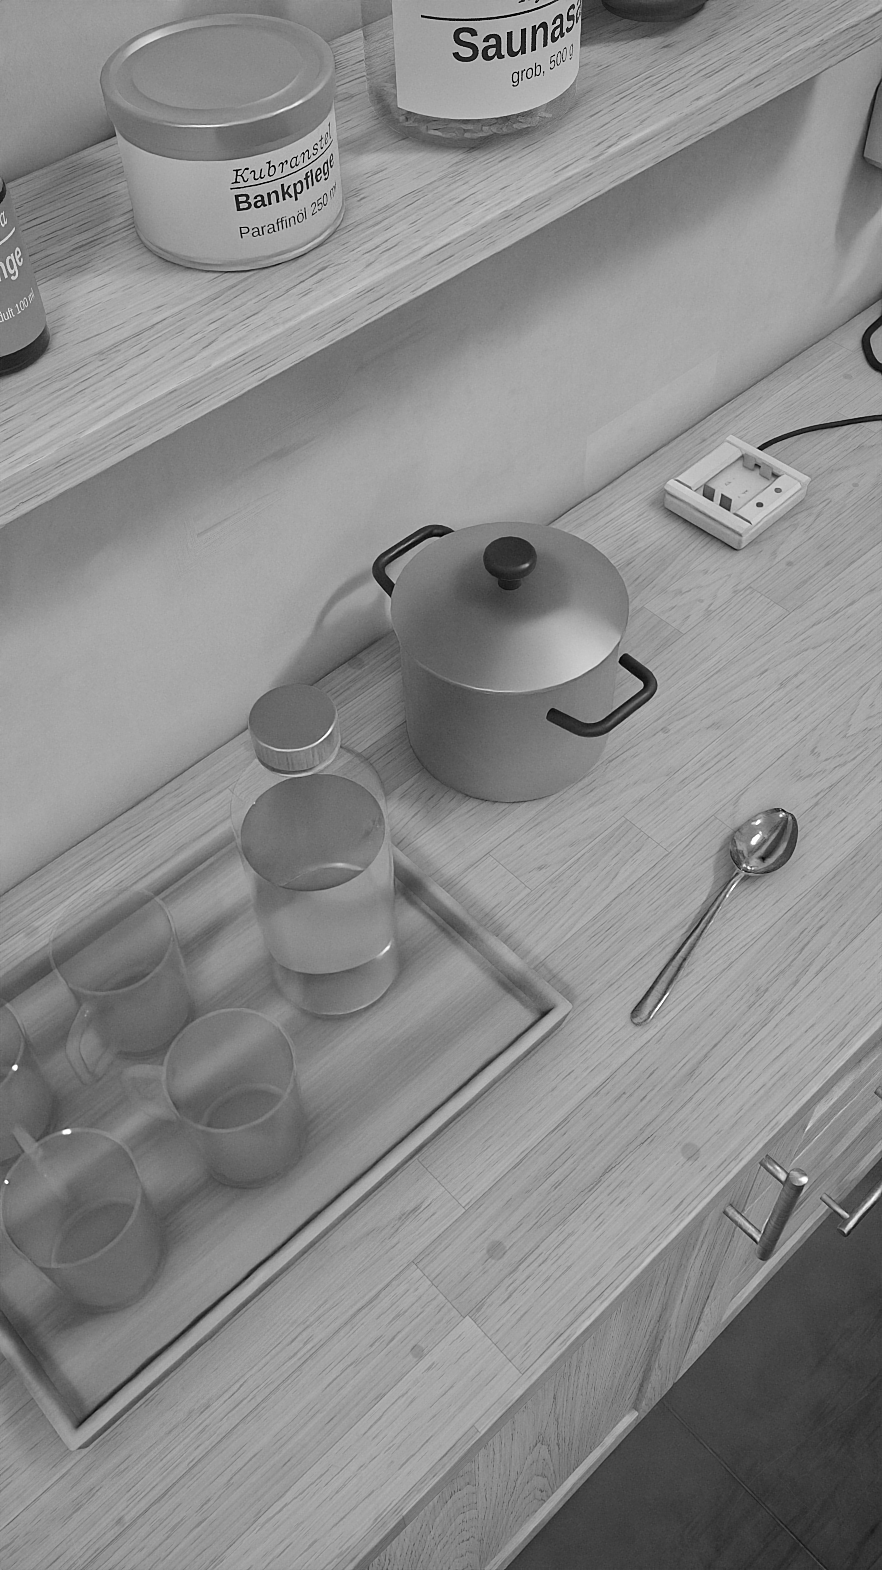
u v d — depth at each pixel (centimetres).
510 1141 79.9
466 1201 77.8
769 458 112.6
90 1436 68.7
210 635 91.2
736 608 105.6
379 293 57.5
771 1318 156.2
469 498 102.7
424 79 60.4
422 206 60.1
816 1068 82.1
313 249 58.3
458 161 62.3
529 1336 73.2
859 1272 159.1
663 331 107.8
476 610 86.7
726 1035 83.6
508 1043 82.8
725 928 88.2
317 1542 67.6
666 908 89.3
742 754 96.9
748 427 118.9
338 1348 73.1
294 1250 74.0
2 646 79.0
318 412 85.9
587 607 87.5
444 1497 90.6
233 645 93.5
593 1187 78.1
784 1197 87.7
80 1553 67.6
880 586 106.6
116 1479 69.6
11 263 50.4
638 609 105.9
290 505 89.2
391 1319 73.9
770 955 86.9
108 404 52.2
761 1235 94.7
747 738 97.8
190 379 53.1
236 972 86.4
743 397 121.4
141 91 54.1
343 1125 79.9
